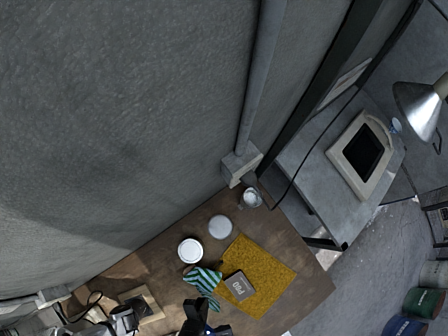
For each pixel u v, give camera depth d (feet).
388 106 2.123
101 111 0.317
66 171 0.362
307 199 1.868
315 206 1.841
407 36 1.069
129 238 1.327
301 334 3.764
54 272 0.791
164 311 1.755
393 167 1.950
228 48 0.393
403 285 3.786
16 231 0.321
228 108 0.662
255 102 0.620
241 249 1.966
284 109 1.116
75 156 0.352
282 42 0.483
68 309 1.643
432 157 1.605
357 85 2.333
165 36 0.271
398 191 2.670
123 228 1.023
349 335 3.511
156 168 0.692
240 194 2.156
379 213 4.742
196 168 0.995
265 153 2.074
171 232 2.039
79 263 0.998
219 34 0.338
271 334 1.641
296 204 3.140
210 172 1.243
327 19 0.469
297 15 0.391
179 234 2.033
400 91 0.996
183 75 0.390
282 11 0.286
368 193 1.736
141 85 0.337
